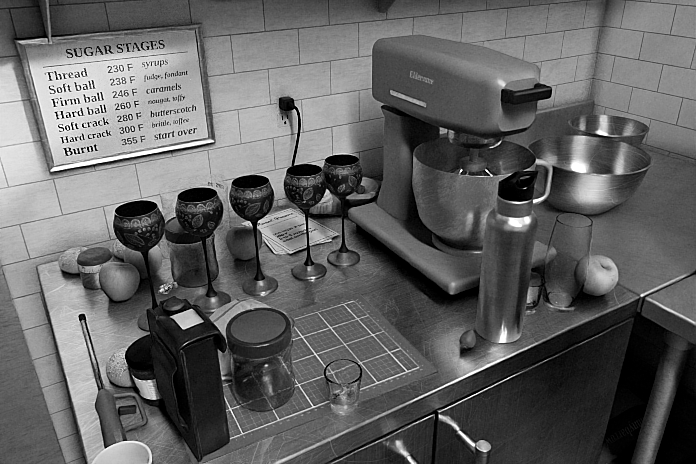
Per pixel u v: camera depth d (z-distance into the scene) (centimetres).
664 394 108.9
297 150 136.9
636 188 125.8
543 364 94.6
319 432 75.7
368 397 80.9
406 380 83.9
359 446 78.5
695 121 157.0
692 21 151.4
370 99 141.8
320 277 109.6
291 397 81.1
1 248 111.9
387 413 78.8
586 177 121.4
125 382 82.6
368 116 143.4
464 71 93.7
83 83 107.8
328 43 130.4
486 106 91.9
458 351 89.9
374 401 80.6
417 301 102.3
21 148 107.1
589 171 143.1
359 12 131.4
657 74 162.8
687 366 176.9
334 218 132.6
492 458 97.9
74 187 114.5
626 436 156.0
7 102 103.1
